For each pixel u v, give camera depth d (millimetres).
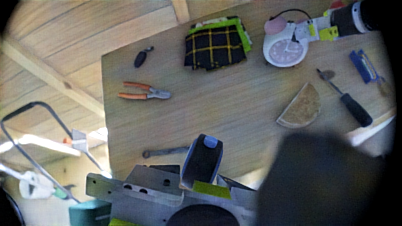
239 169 423
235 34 551
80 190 1382
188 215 113
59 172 1476
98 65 759
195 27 611
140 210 122
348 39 508
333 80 466
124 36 674
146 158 468
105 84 595
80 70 749
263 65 521
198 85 532
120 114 538
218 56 543
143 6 592
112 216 124
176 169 191
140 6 588
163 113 515
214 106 497
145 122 514
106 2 538
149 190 131
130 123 521
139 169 153
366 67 435
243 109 479
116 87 581
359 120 396
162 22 672
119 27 634
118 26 629
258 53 540
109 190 142
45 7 476
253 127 456
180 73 560
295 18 572
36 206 1383
